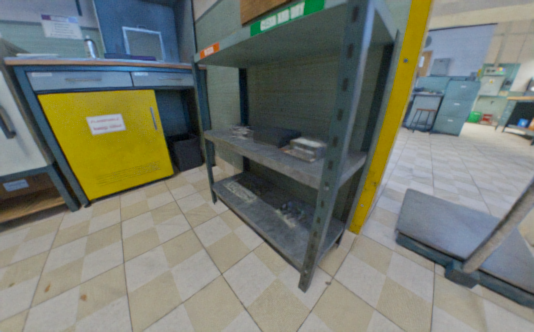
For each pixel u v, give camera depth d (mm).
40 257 559
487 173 1268
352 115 262
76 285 482
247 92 865
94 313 415
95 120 804
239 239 715
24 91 584
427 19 309
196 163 1411
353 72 230
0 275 465
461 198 943
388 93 413
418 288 485
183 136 1516
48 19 835
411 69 360
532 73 3620
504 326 345
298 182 772
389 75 381
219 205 940
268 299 487
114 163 927
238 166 1178
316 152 409
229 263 605
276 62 665
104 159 884
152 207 909
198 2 973
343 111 259
